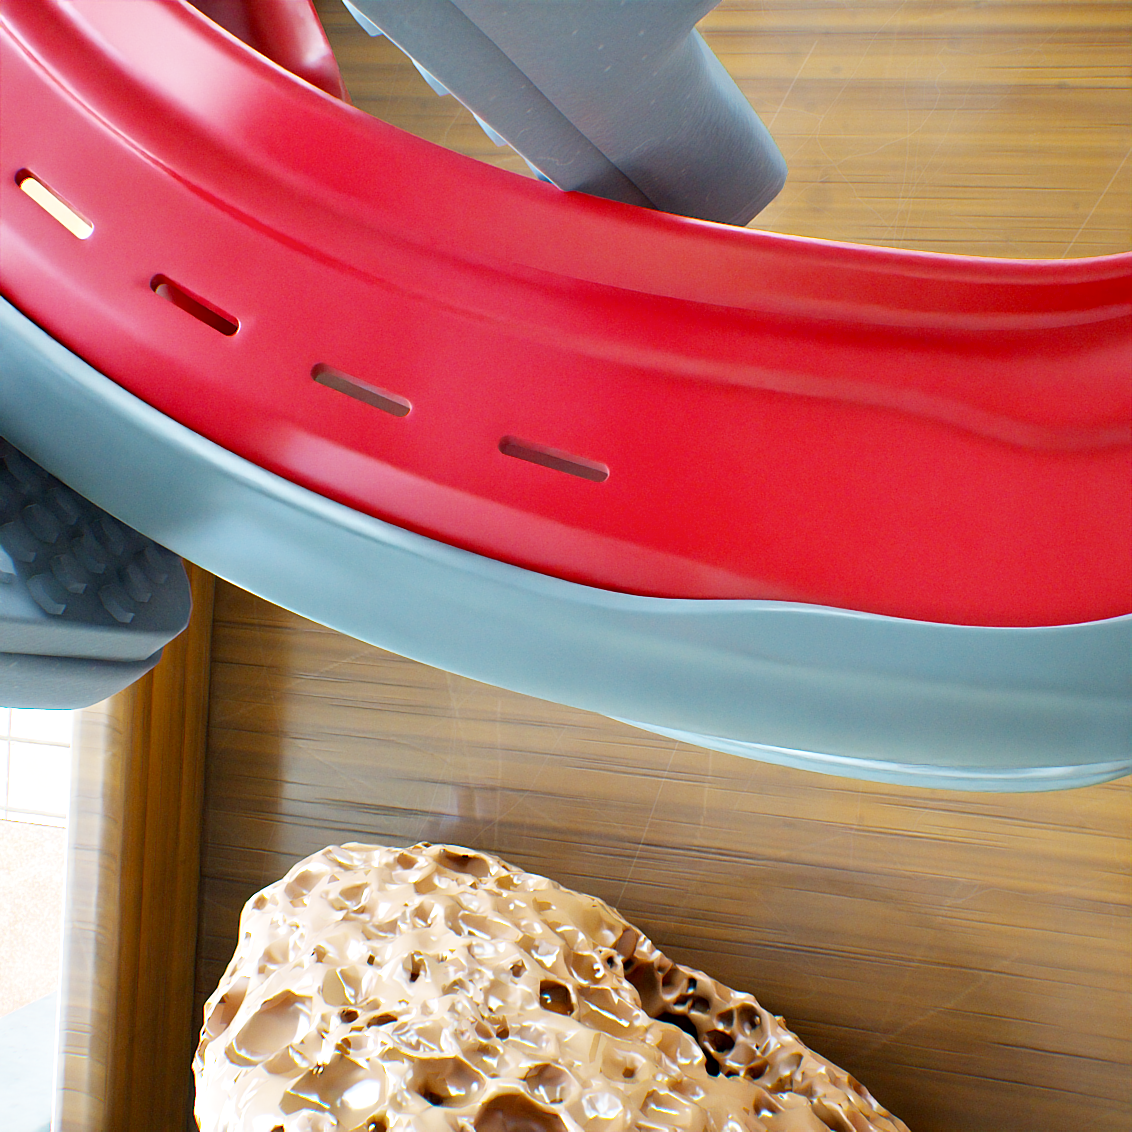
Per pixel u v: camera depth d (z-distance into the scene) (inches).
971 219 12.66
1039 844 12.73
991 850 12.83
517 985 10.83
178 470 4.62
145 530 4.75
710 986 12.67
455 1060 10.23
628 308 4.37
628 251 4.33
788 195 13.02
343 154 4.47
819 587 4.21
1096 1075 12.70
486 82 3.69
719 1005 12.63
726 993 12.76
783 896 13.28
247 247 4.60
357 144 4.44
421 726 14.04
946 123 12.67
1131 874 12.56
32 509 5.08
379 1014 10.56
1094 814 12.62
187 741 14.15
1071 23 12.41
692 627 4.22
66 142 4.76
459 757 13.96
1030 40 12.49
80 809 13.36
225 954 14.62
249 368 4.55
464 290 4.43
